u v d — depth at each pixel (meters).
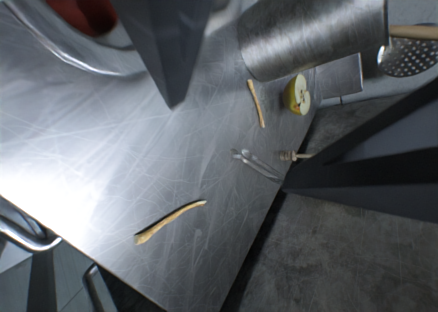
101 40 0.134
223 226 0.224
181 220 0.181
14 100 0.103
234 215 0.240
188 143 0.189
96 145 0.131
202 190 0.201
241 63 0.258
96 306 0.388
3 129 0.100
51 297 0.371
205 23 0.058
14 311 0.658
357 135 0.057
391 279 0.187
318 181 0.057
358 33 0.181
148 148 0.158
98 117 0.132
